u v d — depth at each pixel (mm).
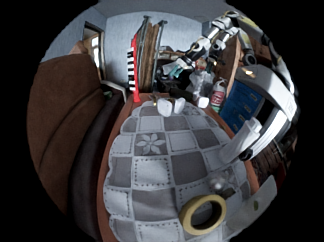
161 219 78
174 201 118
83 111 322
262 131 171
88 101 357
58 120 128
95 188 196
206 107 466
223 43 199
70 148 189
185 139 262
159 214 90
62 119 157
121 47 1211
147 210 96
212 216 59
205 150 229
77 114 267
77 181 142
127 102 451
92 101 408
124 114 357
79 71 224
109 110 605
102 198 91
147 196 127
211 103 833
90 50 1200
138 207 100
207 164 190
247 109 429
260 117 206
